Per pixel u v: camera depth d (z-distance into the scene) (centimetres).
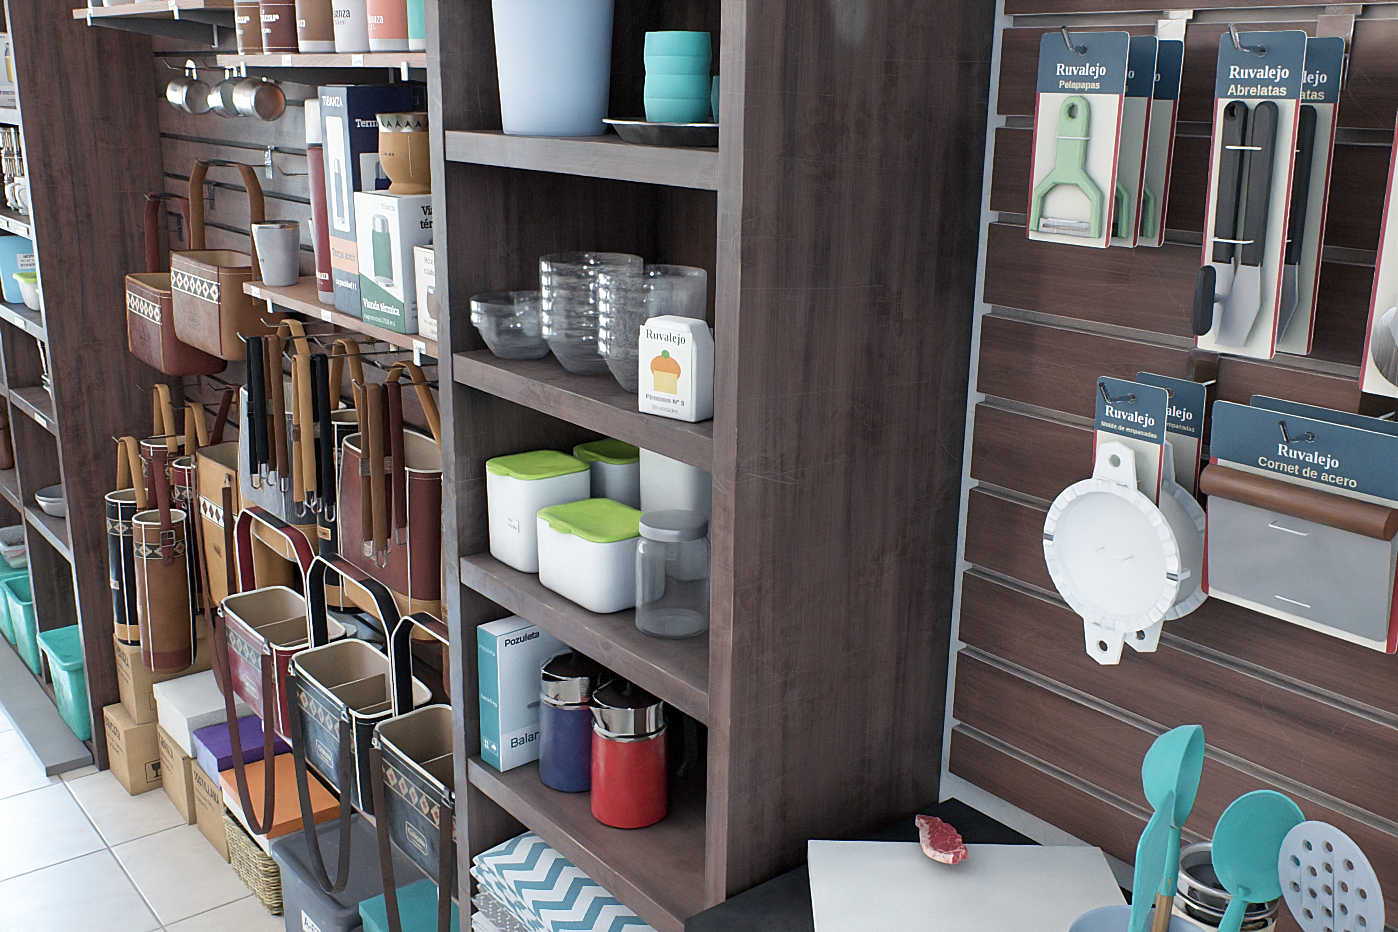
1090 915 109.9
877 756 152.0
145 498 322.7
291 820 295.2
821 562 139.1
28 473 384.6
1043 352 136.7
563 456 176.9
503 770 181.5
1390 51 106.0
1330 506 102.5
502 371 160.7
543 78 150.3
